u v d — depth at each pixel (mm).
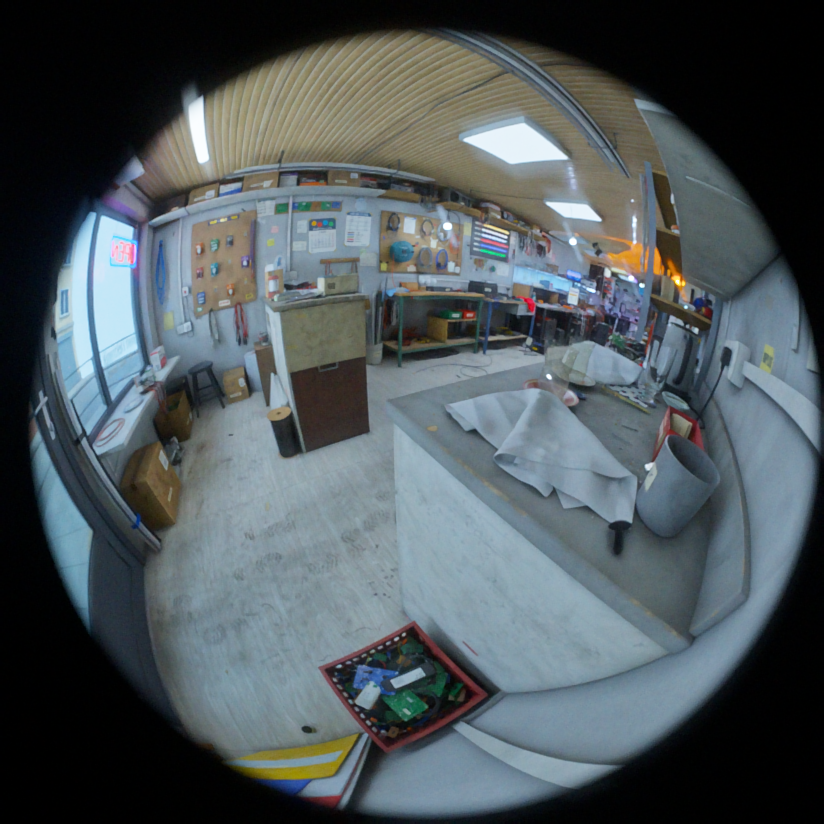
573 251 4720
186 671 312
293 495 1320
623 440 334
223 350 2095
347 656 452
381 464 1604
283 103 370
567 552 188
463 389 439
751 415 159
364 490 1412
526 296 3985
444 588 444
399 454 420
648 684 73
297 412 1476
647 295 751
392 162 1611
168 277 1305
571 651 200
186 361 1849
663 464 181
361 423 1810
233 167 914
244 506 1190
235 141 556
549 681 241
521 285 3978
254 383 2294
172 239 1112
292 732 299
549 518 218
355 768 128
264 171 1092
